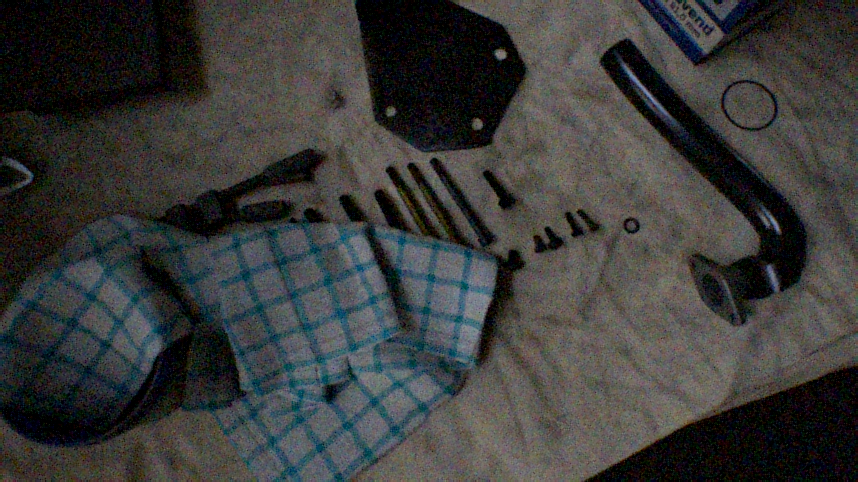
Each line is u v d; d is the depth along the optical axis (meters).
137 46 0.455
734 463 1.135
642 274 0.448
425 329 0.422
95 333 0.377
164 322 0.357
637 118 0.482
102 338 0.378
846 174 0.469
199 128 0.480
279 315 0.399
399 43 0.495
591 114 0.482
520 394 0.425
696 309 0.440
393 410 0.419
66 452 0.414
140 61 0.452
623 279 0.447
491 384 0.426
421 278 0.429
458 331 0.423
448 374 0.416
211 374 0.402
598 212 0.460
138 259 0.370
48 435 0.352
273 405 0.418
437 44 0.495
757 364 0.428
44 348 0.368
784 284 0.412
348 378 0.411
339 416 0.419
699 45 0.474
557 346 0.433
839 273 0.447
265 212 0.444
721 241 0.454
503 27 0.499
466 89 0.484
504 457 0.413
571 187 0.466
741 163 0.435
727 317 0.411
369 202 0.463
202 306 0.385
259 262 0.398
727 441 1.145
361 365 0.407
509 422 0.420
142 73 0.449
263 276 0.395
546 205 0.462
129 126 0.480
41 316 0.363
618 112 0.483
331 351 0.405
